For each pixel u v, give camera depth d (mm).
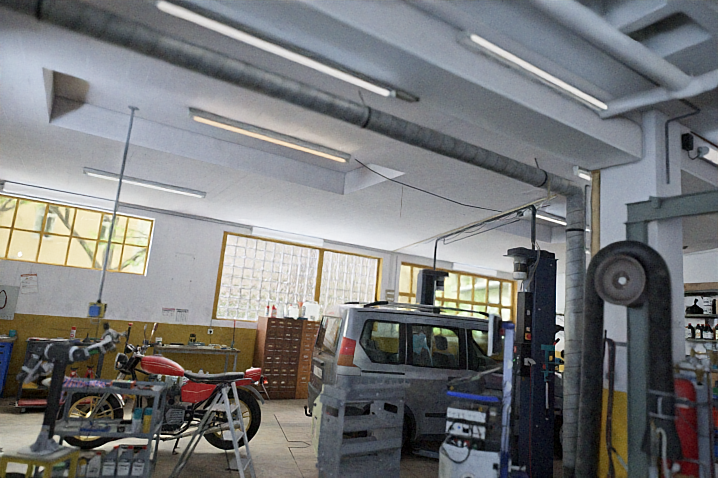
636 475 3464
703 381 3492
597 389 3651
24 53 3171
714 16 2792
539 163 4366
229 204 7381
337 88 3266
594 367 3668
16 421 5679
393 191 5774
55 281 7351
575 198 4424
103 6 2572
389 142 4175
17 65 3353
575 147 3844
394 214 7037
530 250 5412
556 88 3338
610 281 3656
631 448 3523
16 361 6996
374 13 2576
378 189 5745
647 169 3924
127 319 7833
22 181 7073
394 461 4080
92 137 4770
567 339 4244
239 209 7697
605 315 4025
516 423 6007
